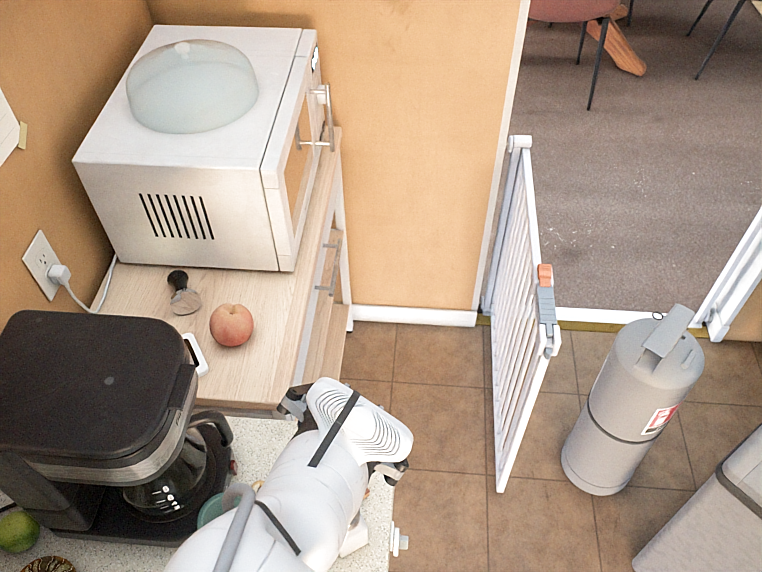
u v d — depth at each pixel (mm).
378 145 1716
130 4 1392
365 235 1985
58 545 919
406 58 1512
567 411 2052
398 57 1512
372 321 2307
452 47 1480
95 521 900
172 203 1180
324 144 1457
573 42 3489
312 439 497
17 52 1023
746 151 2858
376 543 908
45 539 925
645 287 2372
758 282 1973
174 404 713
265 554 347
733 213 2608
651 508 1844
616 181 2754
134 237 1263
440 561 1767
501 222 1965
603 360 2173
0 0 977
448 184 1796
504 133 1648
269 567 342
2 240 1012
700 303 2317
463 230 1928
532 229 1544
